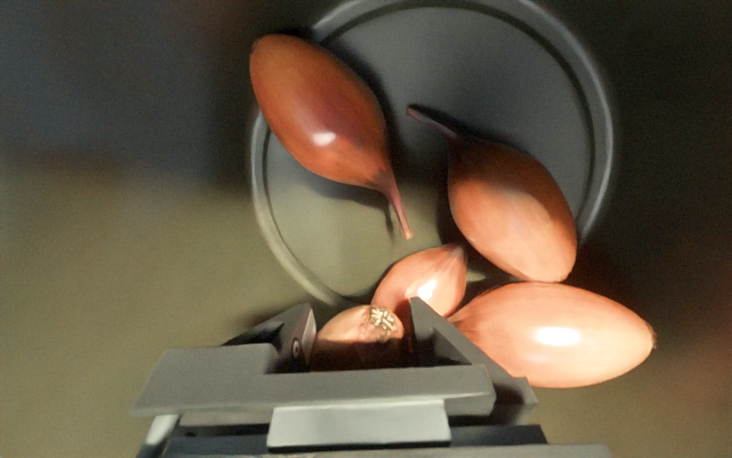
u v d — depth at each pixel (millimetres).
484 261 192
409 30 141
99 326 111
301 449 65
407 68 148
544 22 136
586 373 121
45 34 70
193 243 152
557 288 136
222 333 159
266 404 69
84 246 105
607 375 122
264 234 206
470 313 147
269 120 130
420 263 167
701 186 118
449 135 145
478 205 132
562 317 124
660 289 135
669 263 132
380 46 145
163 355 82
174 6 90
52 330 98
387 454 59
